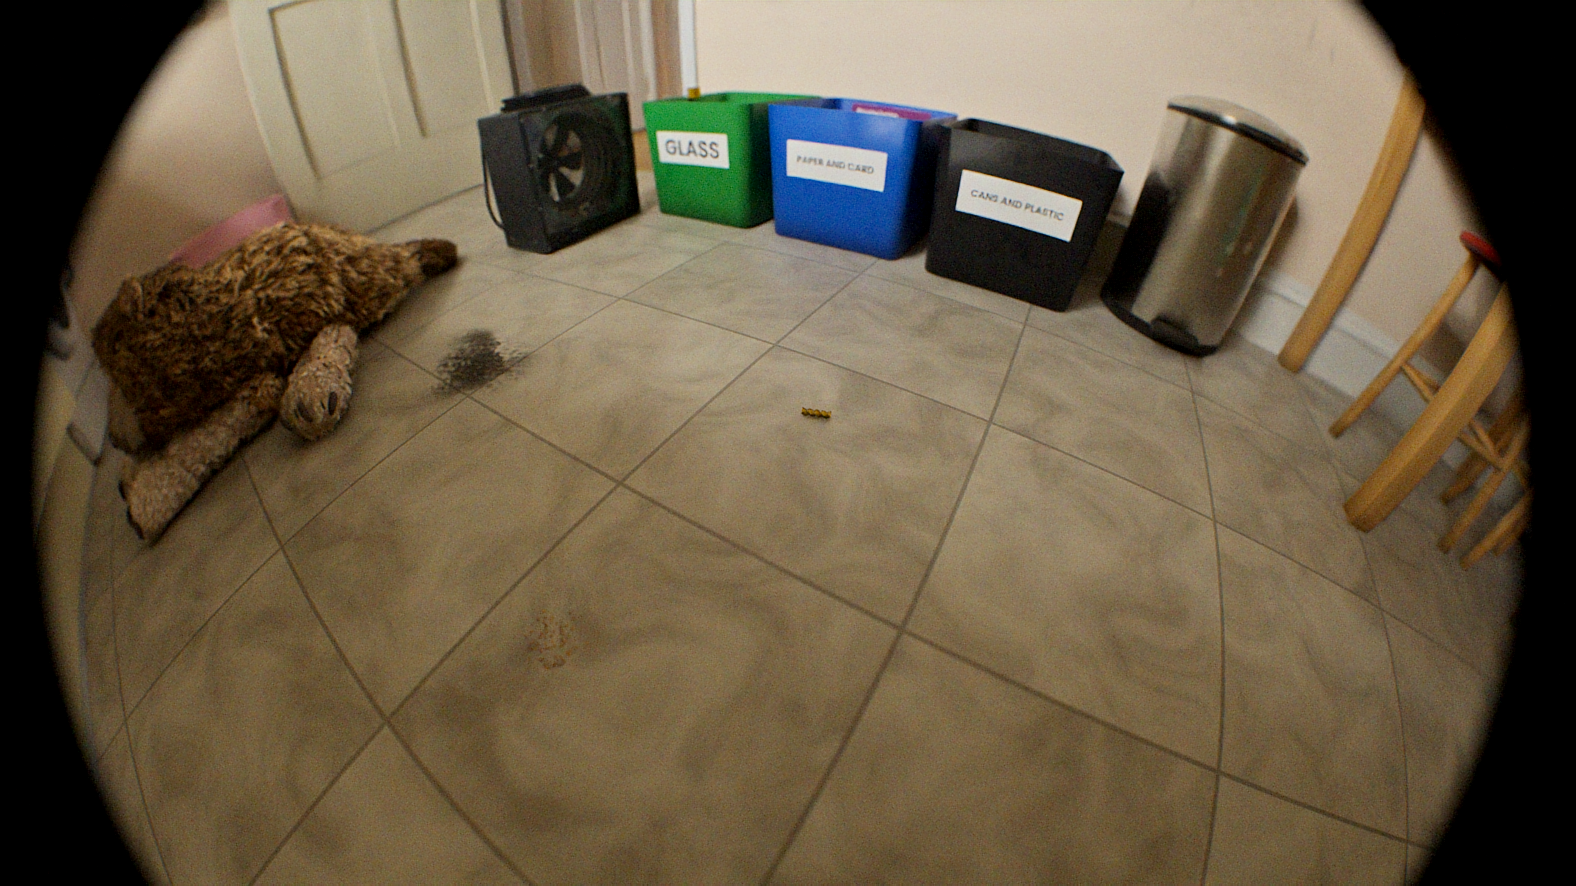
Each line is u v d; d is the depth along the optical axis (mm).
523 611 373
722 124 826
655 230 990
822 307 732
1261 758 271
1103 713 317
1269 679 318
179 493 402
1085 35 637
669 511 451
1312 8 333
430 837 245
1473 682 245
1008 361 647
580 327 689
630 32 1817
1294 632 347
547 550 416
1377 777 226
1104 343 708
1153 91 638
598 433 525
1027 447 523
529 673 337
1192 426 568
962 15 727
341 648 331
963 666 351
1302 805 235
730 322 694
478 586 387
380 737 286
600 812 274
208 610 330
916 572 410
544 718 315
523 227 885
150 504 355
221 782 224
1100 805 270
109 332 270
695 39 1015
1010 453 515
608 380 594
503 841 252
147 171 541
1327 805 227
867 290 781
